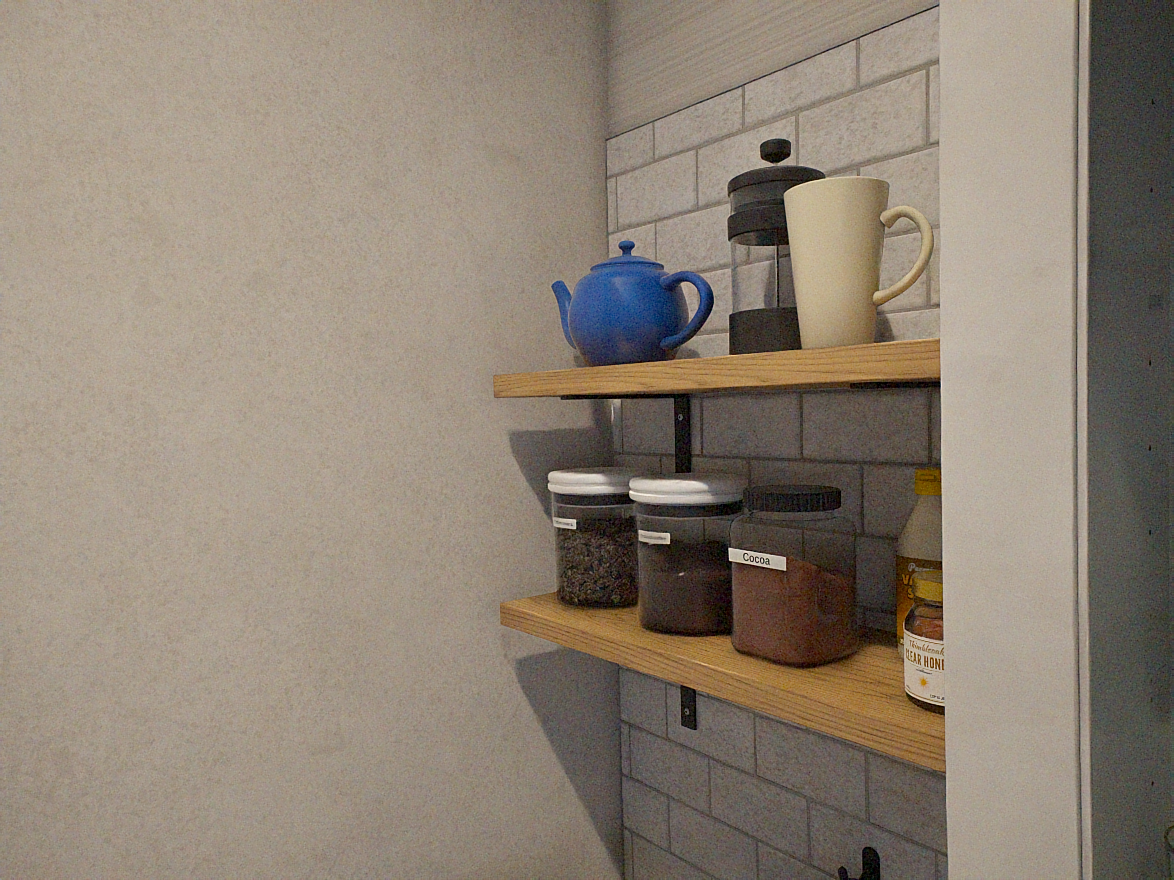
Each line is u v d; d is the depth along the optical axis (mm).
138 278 824
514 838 1110
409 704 1012
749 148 994
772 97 964
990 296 463
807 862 977
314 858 942
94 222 800
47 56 776
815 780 961
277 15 904
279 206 907
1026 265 448
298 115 919
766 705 727
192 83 852
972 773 483
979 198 466
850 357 648
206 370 863
